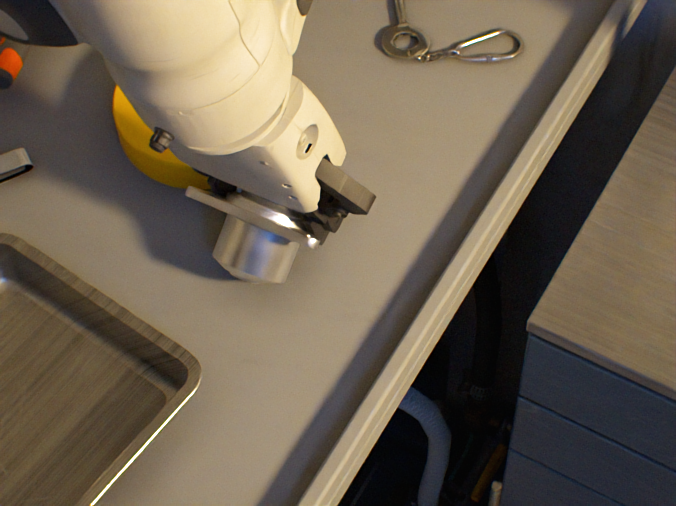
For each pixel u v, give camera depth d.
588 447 0.972
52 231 0.949
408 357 0.869
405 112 1.000
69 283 0.885
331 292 0.919
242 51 0.670
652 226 0.925
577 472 1.010
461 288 0.921
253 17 0.668
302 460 0.853
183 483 0.846
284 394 0.878
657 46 1.134
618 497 1.006
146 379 0.881
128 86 0.683
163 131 0.715
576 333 0.881
